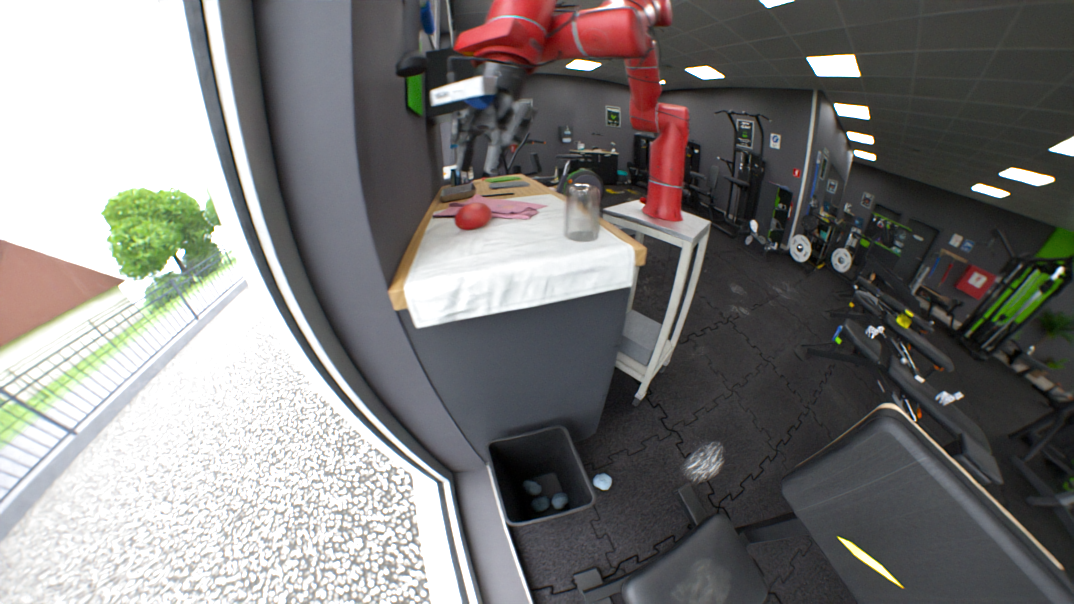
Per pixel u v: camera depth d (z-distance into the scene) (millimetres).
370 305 358
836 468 113
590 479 837
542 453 746
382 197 348
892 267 1798
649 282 2063
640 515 661
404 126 449
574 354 576
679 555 263
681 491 654
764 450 734
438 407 545
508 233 518
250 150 111
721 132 3564
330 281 306
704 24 1156
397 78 326
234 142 88
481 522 632
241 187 121
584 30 208
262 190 150
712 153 4087
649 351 1018
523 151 5301
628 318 1191
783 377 1066
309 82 128
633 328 1132
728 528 278
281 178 182
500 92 247
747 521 482
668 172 681
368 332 382
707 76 2641
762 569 283
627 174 6326
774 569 259
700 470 772
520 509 636
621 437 997
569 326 522
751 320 1577
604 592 364
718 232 3324
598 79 4503
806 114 1582
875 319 870
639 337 1081
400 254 450
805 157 1973
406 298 360
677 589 194
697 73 2672
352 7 90
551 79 4313
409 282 365
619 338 598
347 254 299
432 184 925
